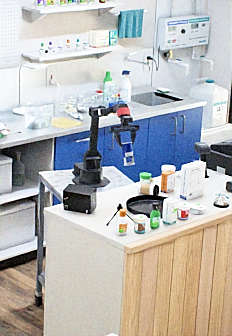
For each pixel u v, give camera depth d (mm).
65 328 4613
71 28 6554
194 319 4689
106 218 4477
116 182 5160
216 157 5246
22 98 6388
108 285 4308
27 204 6059
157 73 7309
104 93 6846
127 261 4189
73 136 6034
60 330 4646
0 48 6127
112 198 4753
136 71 7136
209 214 4600
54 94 6591
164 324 4518
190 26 7310
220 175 5205
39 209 5310
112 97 6510
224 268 4759
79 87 6748
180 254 4461
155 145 6644
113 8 6581
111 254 4252
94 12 6672
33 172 6153
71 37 6576
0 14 6055
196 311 4687
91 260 4366
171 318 4545
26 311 5430
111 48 6604
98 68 6836
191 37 7353
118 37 6912
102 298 4357
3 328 5217
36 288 5485
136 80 7162
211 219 4533
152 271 4340
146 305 4375
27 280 5836
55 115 6279
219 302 4808
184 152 6902
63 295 4575
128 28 6843
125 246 4166
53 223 4528
